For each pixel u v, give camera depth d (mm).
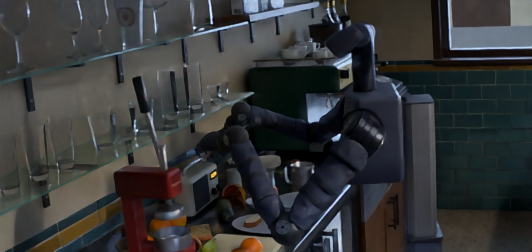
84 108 2109
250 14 2831
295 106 3144
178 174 1711
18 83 1828
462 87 4755
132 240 1766
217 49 2977
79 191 2085
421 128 2057
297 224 1876
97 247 2142
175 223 2406
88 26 2123
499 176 4796
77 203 2075
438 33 4729
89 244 2103
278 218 1893
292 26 3851
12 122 1807
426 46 4782
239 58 3190
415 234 2131
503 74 4629
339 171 1871
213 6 2937
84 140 2110
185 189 2495
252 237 2161
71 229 2045
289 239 1878
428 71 4819
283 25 3719
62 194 2007
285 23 3748
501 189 4810
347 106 2069
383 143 1997
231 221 2481
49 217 1950
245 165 1965
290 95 3140
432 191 2101
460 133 4832
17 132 1826
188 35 2253
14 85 1813
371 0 4850
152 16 2479
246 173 1958
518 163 4725
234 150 1987
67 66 1672
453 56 4812
